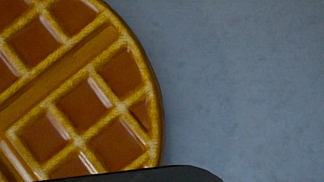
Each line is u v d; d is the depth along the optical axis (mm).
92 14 440
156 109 429
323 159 462
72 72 437
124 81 433
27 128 430
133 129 428
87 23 439
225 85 471
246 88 470
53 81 437
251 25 477
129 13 480
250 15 478
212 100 469
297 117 467
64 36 437
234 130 466
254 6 479
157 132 427
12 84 434
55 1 441
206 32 477
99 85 432
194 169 130
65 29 439
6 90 433
